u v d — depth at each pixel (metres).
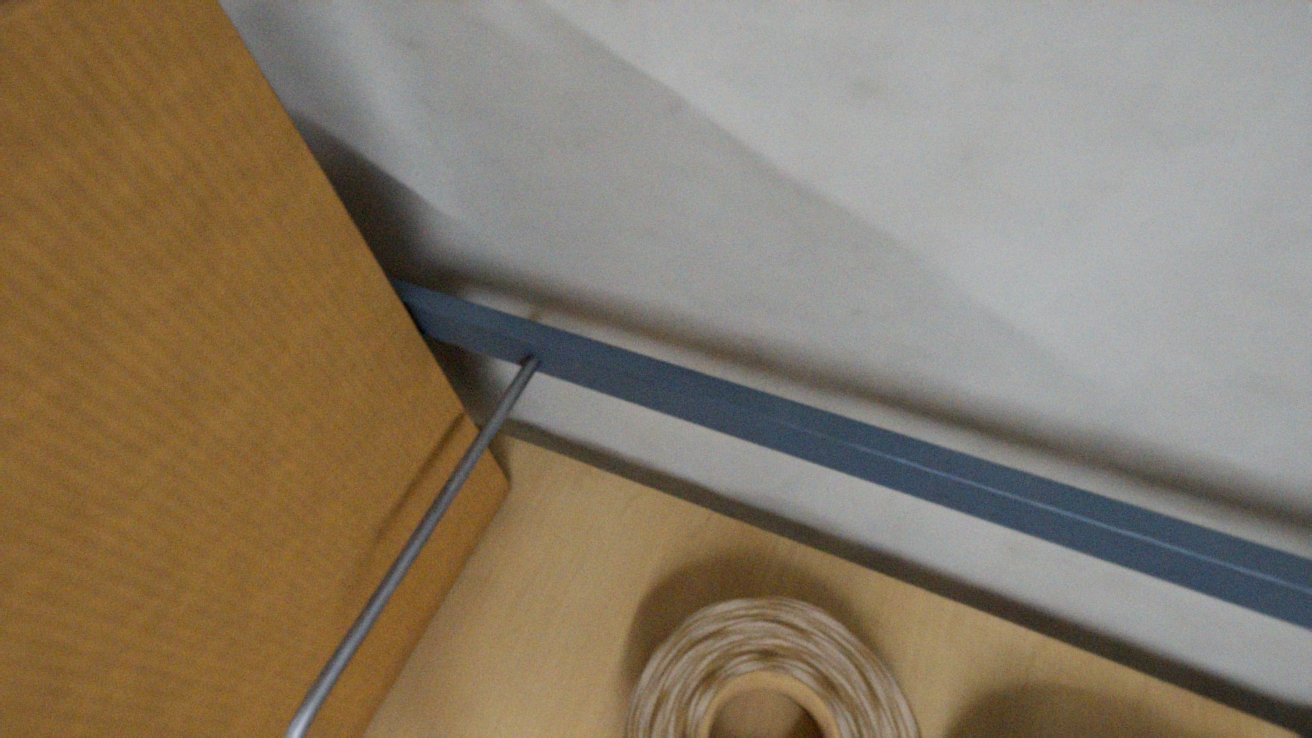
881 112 0.244
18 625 0.237
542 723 0.454
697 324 0.394
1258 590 0.266
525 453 0.577
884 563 0.550
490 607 0.502
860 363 0.361
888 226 0.283
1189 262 0.243
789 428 0.313
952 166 0.250
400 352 0.375
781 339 0.373
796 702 0.446
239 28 0.355
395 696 0.472
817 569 0.499
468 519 0.504
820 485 0.489
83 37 0.204
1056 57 0.208
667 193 0.320
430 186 0.395
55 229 0.211
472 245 0.427
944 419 0.370
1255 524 0.337
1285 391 0.270
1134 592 0.429
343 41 0.330
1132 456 0.333
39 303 0.213
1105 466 0.347
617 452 0.597
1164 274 0.251
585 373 0.354
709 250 0.340
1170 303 0.259
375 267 0.337
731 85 0.261
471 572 0.519
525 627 0.492
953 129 0.239
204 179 0.246
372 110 0.362
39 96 0.199
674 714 0.408
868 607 0.480
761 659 0.422
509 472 0.567
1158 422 0.309
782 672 0.417
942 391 0.352
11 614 0.234
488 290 0.463
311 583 0.364
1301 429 0.282
